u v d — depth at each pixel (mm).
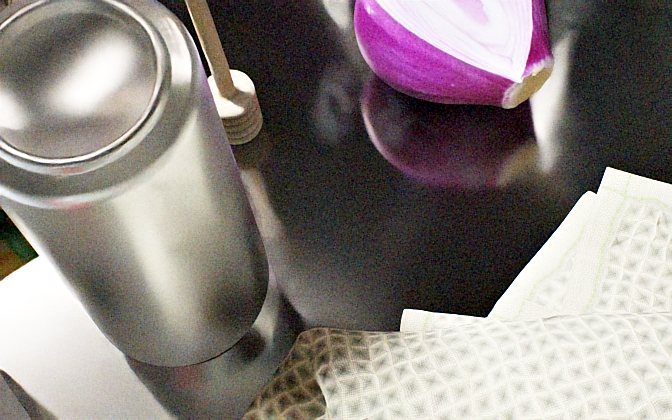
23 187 322
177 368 471
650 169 487
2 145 321
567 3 517
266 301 478
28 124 332
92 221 331
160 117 325
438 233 483
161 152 323
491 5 464
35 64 339
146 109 322
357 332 440
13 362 476
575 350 414
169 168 327
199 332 427
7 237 496
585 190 485
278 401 443
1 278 490
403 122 502
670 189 465
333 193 493
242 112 482
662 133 492
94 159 318
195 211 357
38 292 486
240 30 524
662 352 411
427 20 460
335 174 496
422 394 414
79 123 333
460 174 492
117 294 382
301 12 525
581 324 423
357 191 492
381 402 414
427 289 475
